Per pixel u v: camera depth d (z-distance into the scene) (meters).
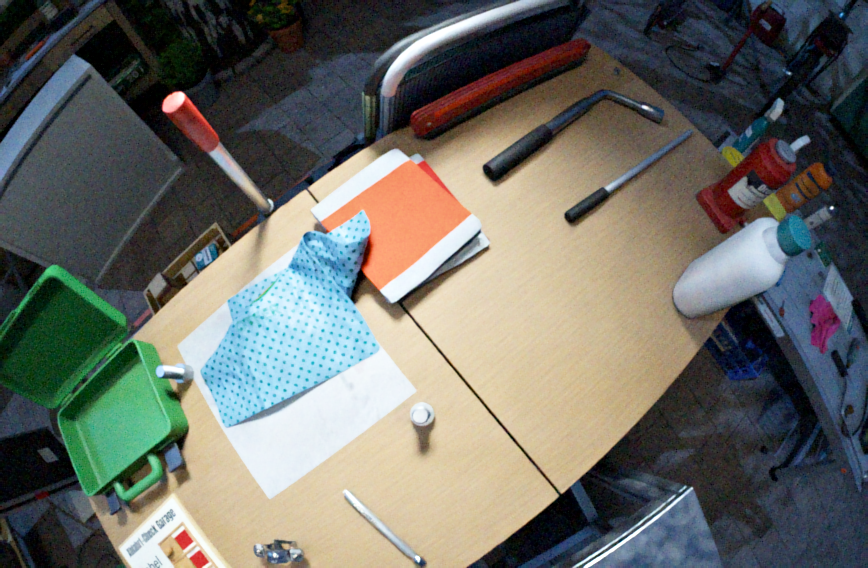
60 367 0.439
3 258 1.204
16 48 0.819
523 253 0.532
